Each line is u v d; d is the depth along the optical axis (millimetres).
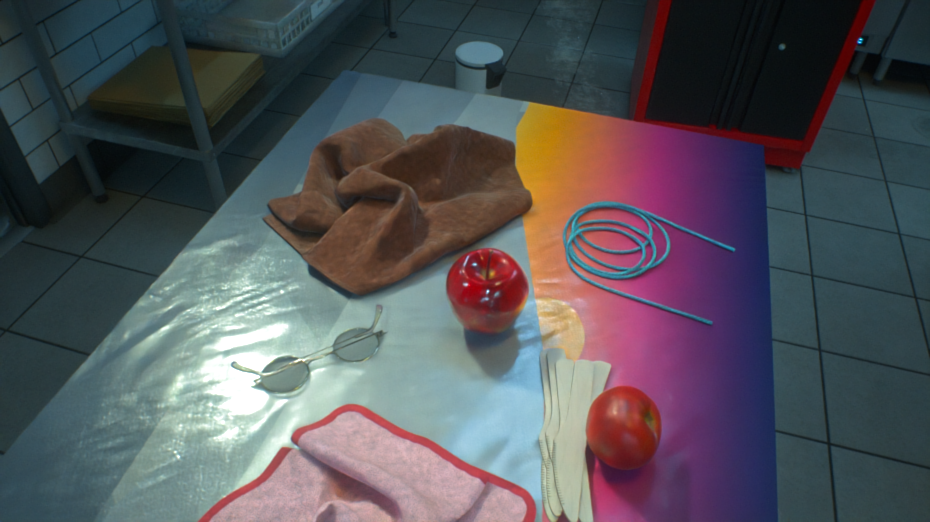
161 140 1894
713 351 637
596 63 2939
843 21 1983
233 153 2370
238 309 655
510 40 3069
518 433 566
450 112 925
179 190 2211
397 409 579
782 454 1578
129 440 548
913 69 3024
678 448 561
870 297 1963
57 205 2097
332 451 515
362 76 988
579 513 504
